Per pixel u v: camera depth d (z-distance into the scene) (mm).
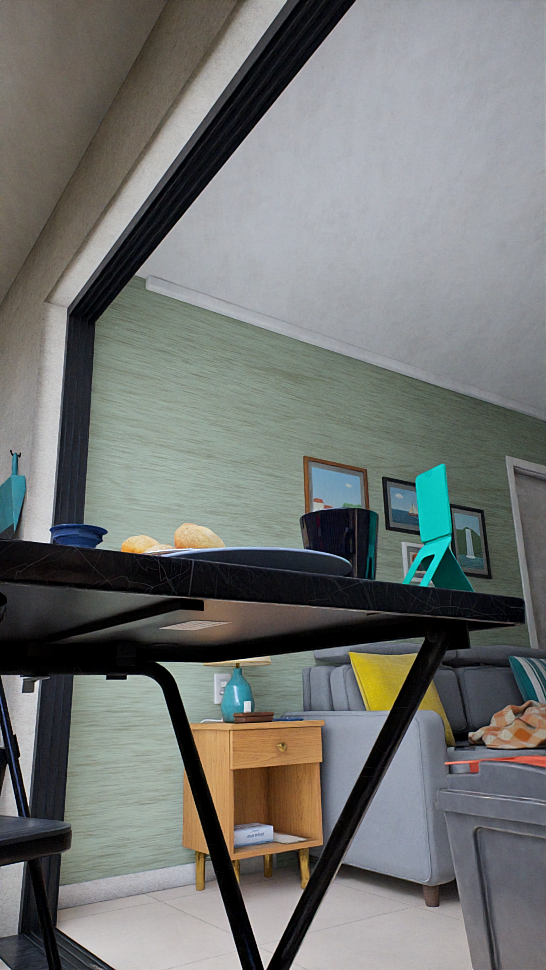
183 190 2139
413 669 653
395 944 1937
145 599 612
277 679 3101
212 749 2545
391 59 2201
